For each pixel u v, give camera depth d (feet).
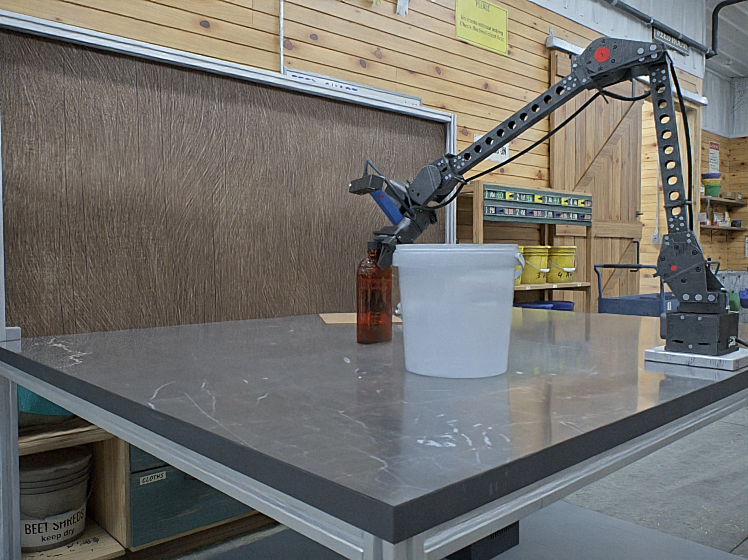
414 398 2.692
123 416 2.740
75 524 6.844
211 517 7.268
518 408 2.514
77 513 6.861
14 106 4.579
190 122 5.515
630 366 3.447
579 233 15.495
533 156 14.581
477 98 13.204
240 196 5.874
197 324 5.555
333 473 1.772
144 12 8.552
